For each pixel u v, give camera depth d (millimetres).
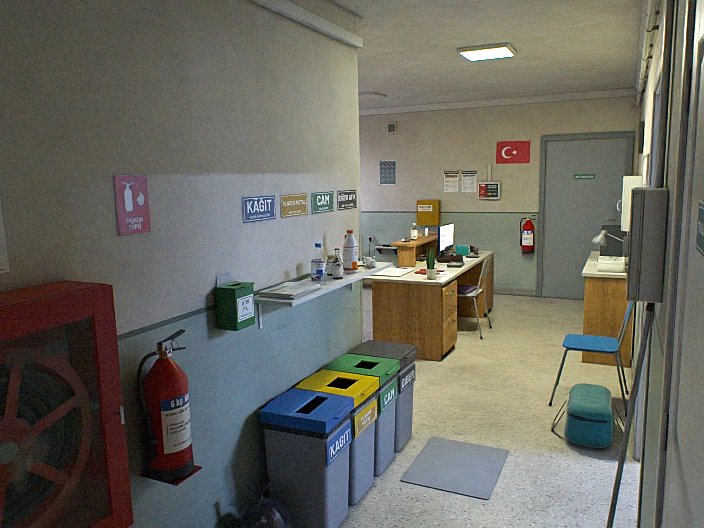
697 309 1018
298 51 2989
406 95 7215
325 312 3396
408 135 8380
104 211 1923
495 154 7886
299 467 2686
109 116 1924
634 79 6365
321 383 3051
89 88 1848
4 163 1608
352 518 2881
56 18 1731
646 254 1811
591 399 3653
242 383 2677
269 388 2887
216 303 2460
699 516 875
